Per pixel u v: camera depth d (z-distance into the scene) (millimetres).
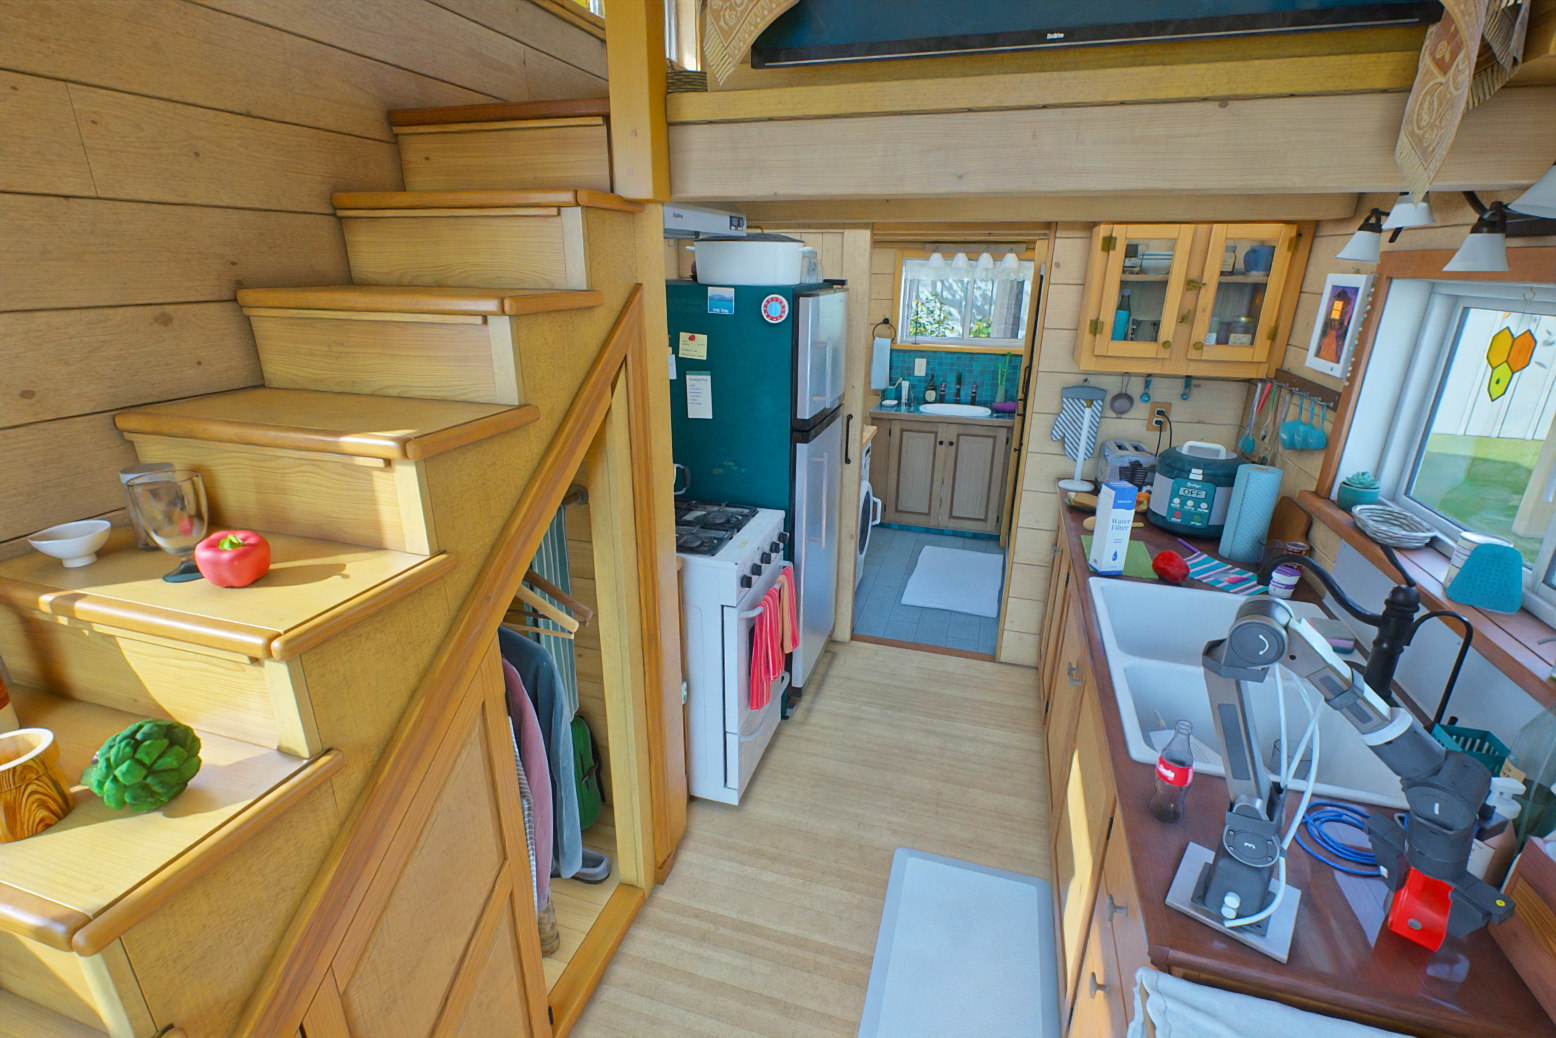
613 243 1546
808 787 2576
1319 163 1233
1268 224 2295
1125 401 2840
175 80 1254
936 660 3404
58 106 1107
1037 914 2071
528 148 1620
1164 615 2004
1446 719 1403
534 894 1593
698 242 2452
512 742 1396
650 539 1839
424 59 1760
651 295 1737
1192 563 2178
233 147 1358
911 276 4901
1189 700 1607
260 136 1403
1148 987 932
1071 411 2917
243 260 1398
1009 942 1985
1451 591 1386
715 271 2444
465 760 1273
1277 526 2237
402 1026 1193
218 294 1361
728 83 1485
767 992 1854
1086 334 2567
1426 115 1088
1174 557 2033
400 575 1066
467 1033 1365
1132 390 2854
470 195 1456
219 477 1216
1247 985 951
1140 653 2036
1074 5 1194
